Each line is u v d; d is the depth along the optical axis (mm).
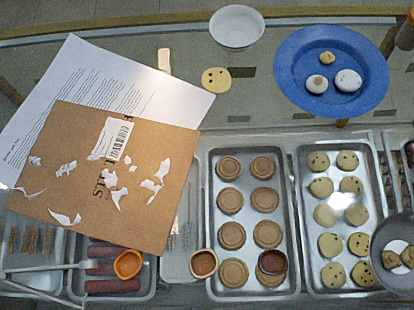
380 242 479
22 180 560
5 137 598
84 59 648
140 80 621
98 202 536
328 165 800
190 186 821
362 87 581
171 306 960
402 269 467
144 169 550
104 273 734
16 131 600
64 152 571
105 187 543
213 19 617
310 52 616
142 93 611
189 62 1816
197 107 592
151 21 712
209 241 743
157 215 522
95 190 544
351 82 568
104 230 519
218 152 840
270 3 1932
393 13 682
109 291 721
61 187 550
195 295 973
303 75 599
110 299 713
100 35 683
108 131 583
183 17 703
